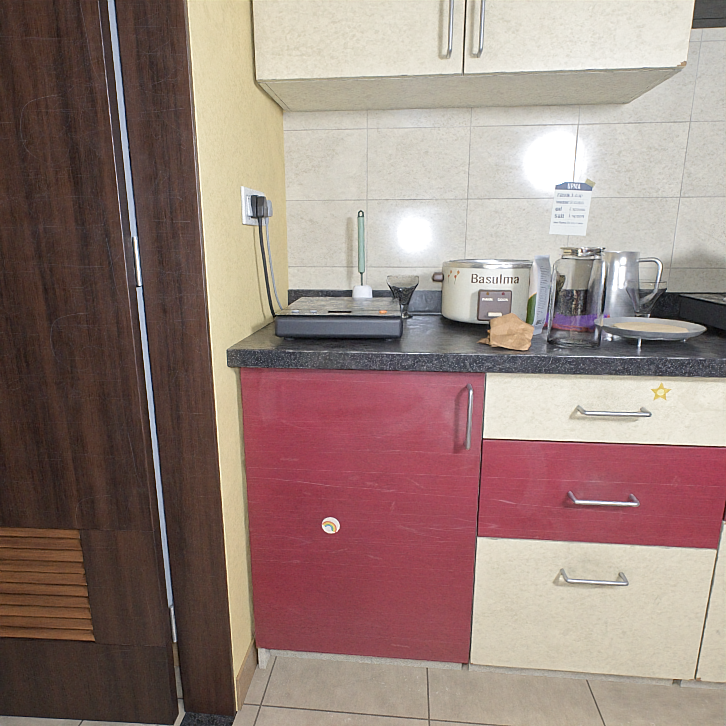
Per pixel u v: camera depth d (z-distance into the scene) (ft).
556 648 4.029
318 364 3.565
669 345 3.692
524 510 3.790
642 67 3.770
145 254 3.215
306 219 5.269
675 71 3.833
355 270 5.340
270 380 3.747
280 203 5.034
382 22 3.862
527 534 3.832
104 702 3.875
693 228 4.941
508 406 3.622
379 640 4.168
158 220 3.158
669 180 4.866
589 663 4.032
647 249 5.024
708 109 4.701
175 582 3.753
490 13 3.782
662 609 3.866
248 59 3.971
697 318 4.373
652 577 3.815
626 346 3.661
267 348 3.615
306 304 4.378
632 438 3.590
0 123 2.955
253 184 4.162
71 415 3.349
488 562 3.915
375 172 5.100
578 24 3.744
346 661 4.507
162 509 4.138
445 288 4.482
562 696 4.159
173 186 3.102
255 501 3.986
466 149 4.973
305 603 4.155
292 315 3.804
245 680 4.136
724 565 3.740
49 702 3.907
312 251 5.337
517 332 3.655
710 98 4.680
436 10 3.810
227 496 3.705
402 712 4.021
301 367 3.582
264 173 4.466
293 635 4.237
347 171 5.124
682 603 3.840
